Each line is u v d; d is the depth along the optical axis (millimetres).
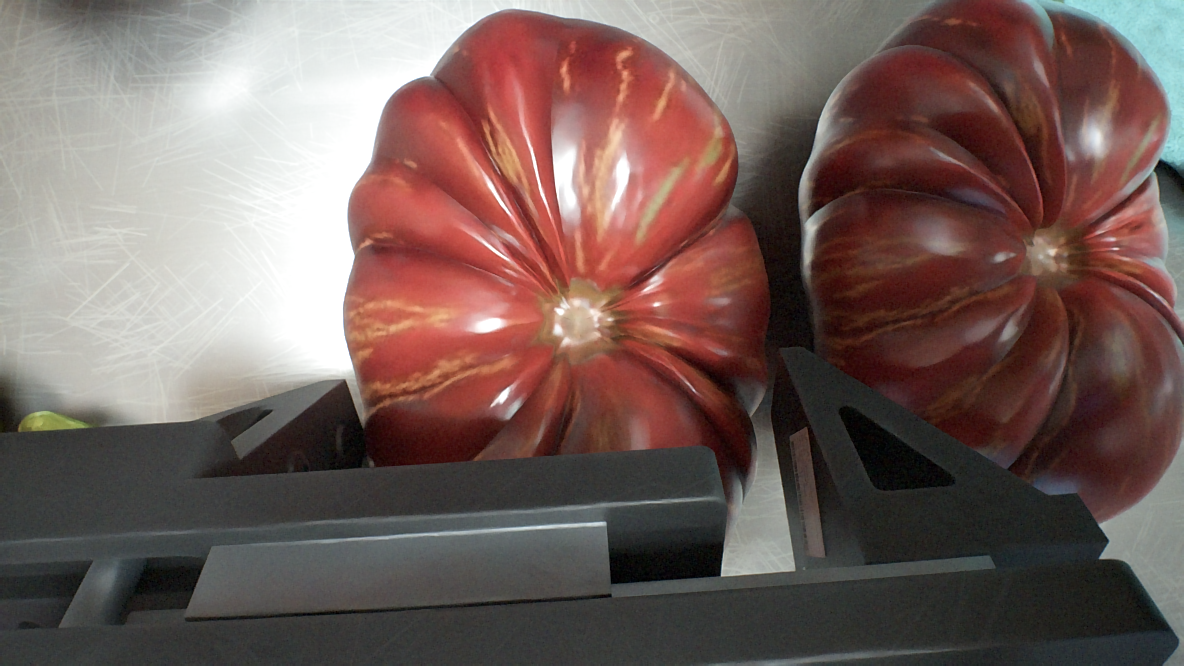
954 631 60
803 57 199
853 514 100
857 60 203
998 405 139
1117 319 137
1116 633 59
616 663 60
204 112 170
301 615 68
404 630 63
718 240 133
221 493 77
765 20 198
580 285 131
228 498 76
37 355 162
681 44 193
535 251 122
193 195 169
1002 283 145
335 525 73
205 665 62
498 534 74
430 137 120
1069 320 142
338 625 64
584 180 119
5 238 162
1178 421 136
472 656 61
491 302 124
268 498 76
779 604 63
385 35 178
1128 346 136
